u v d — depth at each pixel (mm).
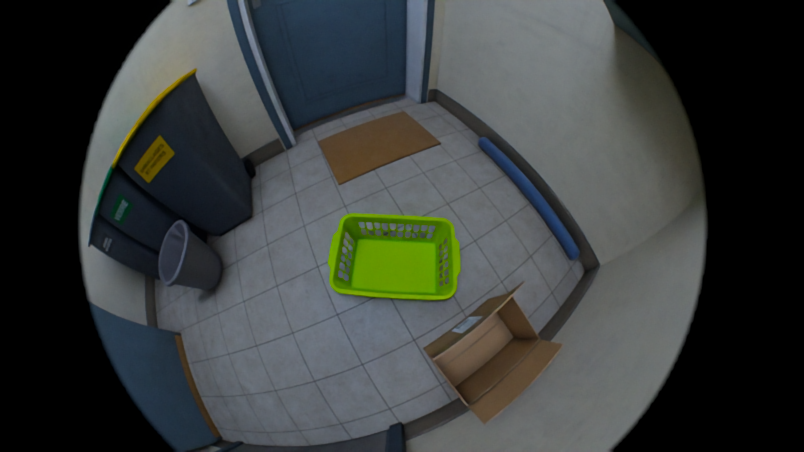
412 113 1147
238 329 565
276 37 539
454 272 540
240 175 754
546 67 430
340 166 916
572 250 642
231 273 677
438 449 243
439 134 1039
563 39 266
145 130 165
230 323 572
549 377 285
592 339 264
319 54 758
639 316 139
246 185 803
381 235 721
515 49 494
